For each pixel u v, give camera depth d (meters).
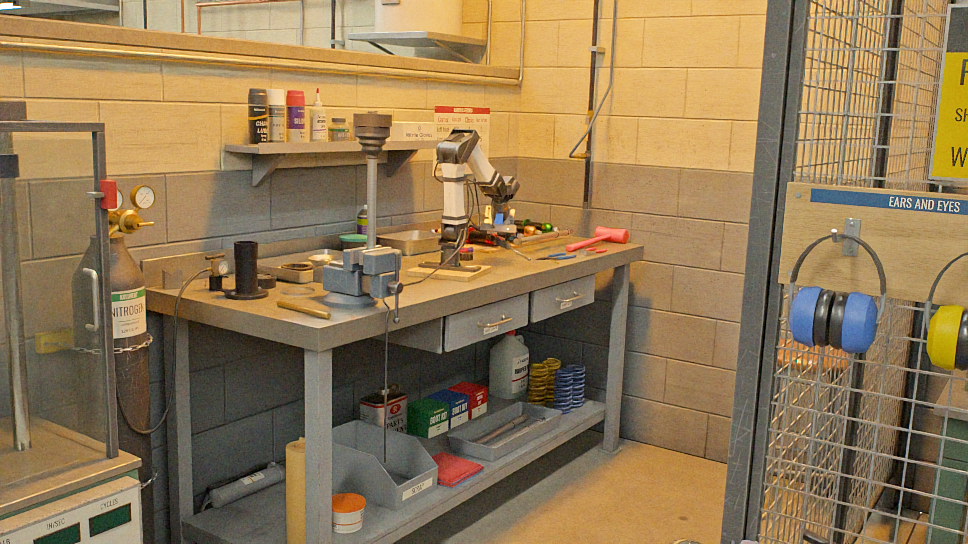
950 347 1.251
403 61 3.351
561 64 3.920
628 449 3.857
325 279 2.409
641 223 3.803
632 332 3.894
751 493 1.577
